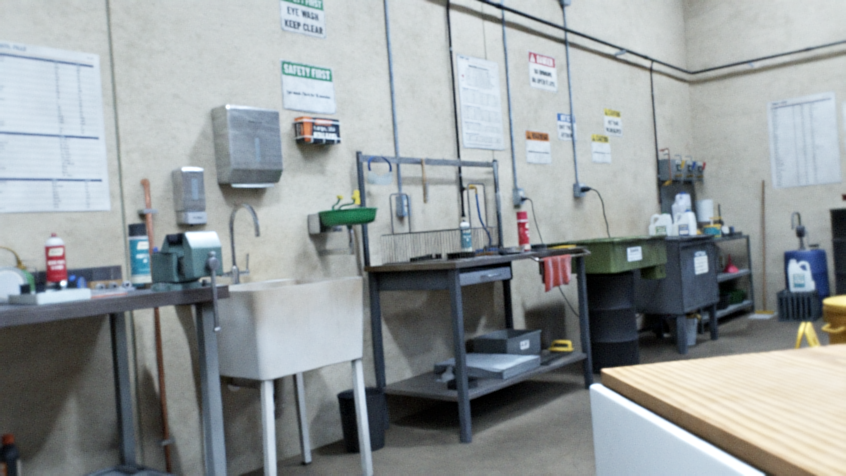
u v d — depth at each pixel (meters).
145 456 2.885
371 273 3.795
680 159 7.205
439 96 4.439
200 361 2.337
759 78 7.189
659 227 6.358
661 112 7.059
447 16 4.496
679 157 7.348
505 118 4.978
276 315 2.664
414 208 4.204
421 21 4.348
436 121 4.403
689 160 7.553
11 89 2.580
